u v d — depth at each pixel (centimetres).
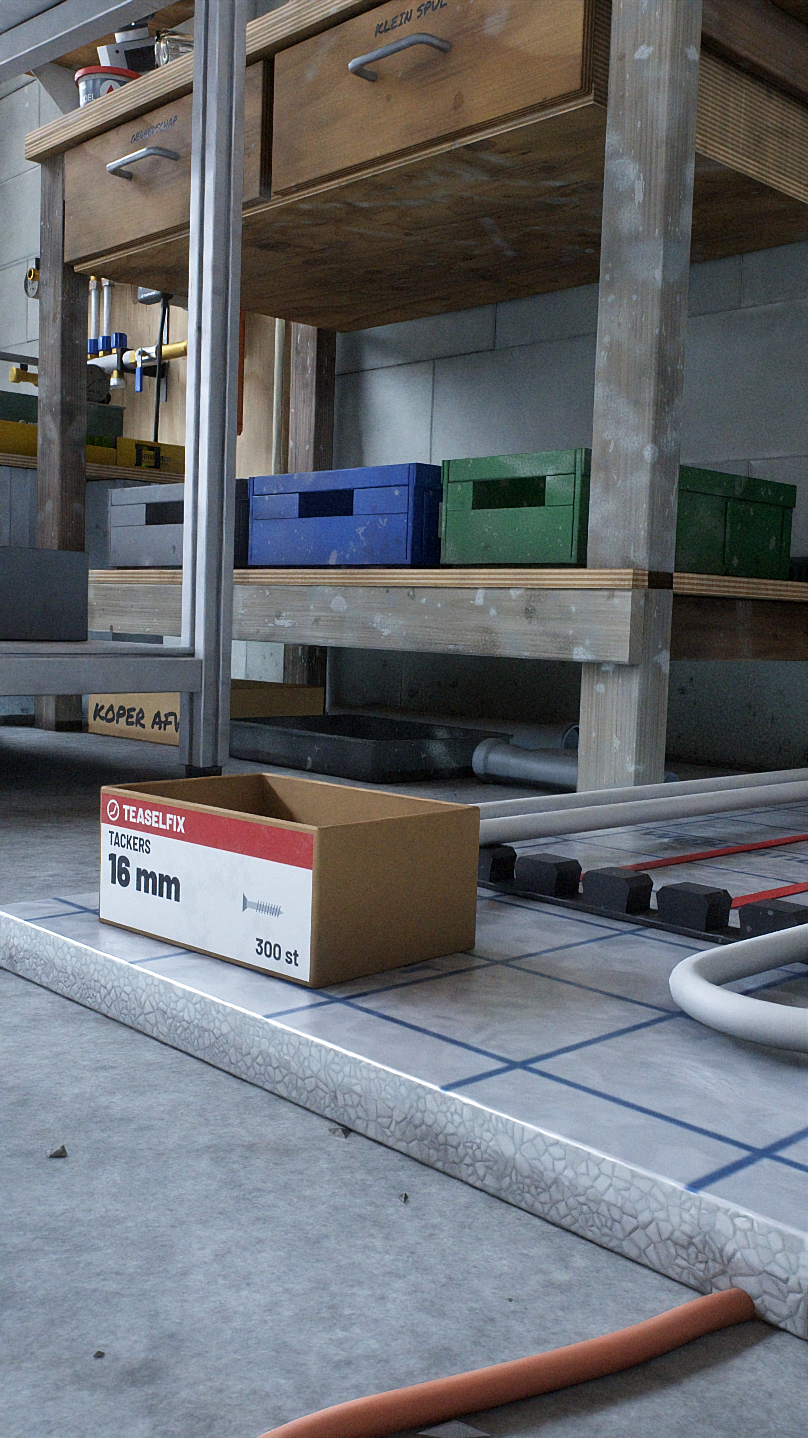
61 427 193.2
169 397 266.9
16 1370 32.7
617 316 119.5
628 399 118.9
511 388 202.6
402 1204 42.7
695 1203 37.5
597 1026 52.4
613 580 118.2
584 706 123.6
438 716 186.8
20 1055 55.5
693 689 180.2
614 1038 51.0
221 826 59.9
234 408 140.5
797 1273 35.2
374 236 167.2
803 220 154.7
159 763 160.8
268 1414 31.3
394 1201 42.9
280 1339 34.5
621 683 120.4
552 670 198.2
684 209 117.6
